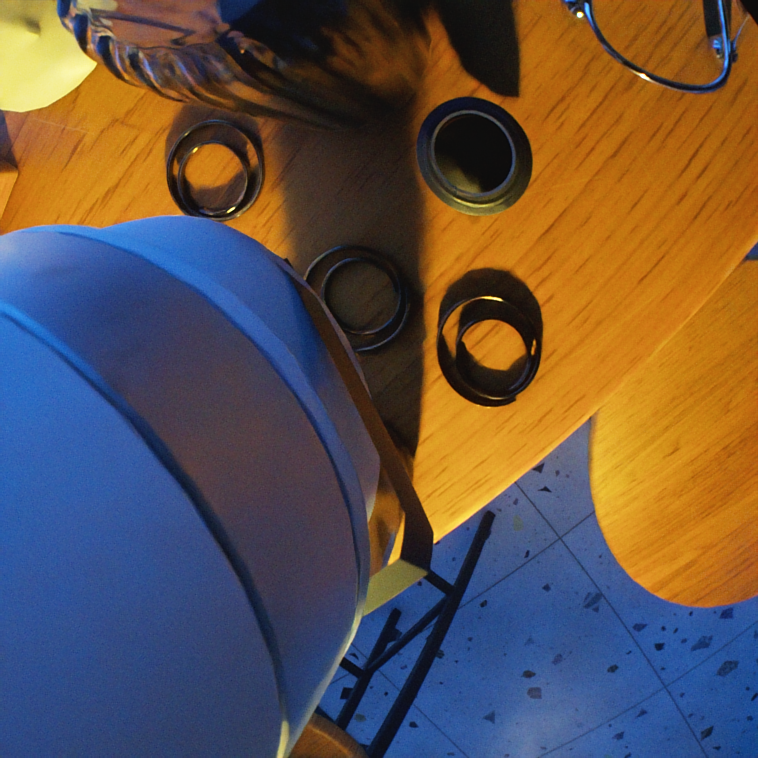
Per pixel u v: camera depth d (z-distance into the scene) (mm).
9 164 230
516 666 1314
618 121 129
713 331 348
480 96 149
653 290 142
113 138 209
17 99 206
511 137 83
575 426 169
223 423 51
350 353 106
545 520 1176
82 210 226
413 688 843
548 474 1143
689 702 1076
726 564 387
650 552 429
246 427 53
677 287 137
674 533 412
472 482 192
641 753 1184
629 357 152
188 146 198
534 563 1217
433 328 182
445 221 169
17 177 234
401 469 78
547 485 1151
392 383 195
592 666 1207
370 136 170
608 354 156
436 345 181
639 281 143
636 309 147
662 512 414
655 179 130
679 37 106
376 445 76
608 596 1142
